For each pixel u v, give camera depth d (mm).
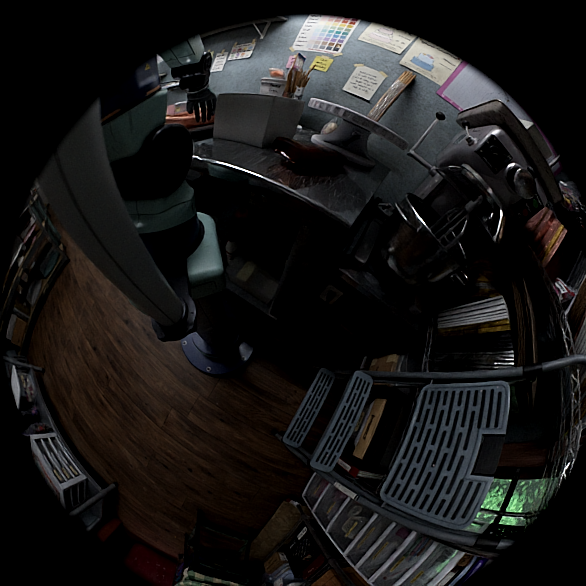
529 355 188
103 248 61
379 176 427
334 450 493
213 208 925
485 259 507
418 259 453
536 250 197
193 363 850
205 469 687
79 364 513
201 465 689
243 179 243
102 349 653
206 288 322
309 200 242
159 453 615
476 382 268
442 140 329
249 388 951
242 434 845
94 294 700
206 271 291
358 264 617
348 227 251
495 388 213
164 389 775
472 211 286
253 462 799
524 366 163
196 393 840
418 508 171
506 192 145
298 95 270
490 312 388
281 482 792
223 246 858
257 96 149
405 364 807
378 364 974
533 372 134
